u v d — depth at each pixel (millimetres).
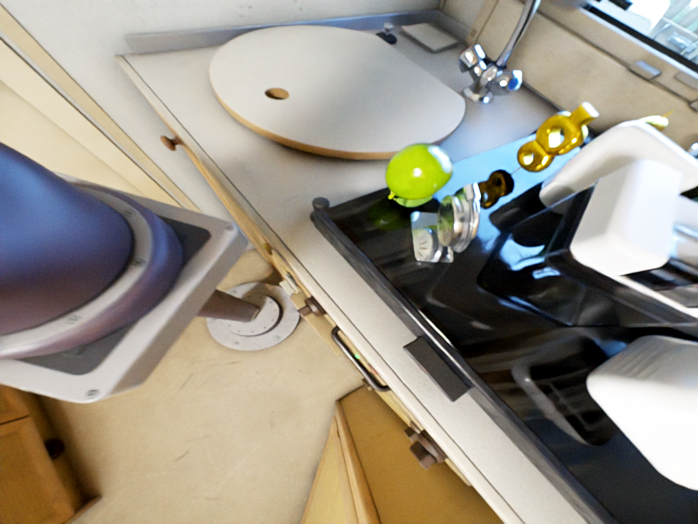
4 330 104
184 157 562
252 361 989
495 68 397
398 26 515
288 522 812
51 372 127
